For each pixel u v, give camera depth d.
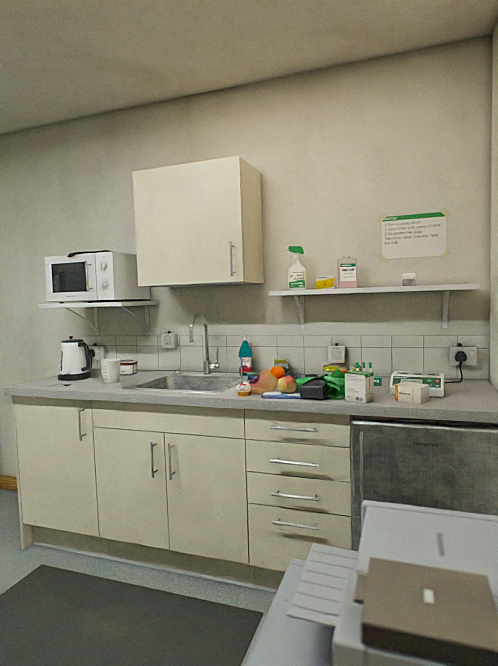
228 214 2.170
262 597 1.995
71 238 2.894
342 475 1.815
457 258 2.147
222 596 2.010
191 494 2.060
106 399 2.128
